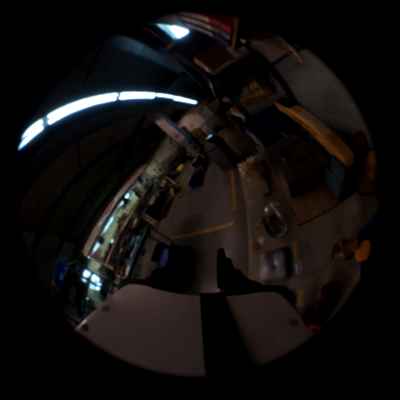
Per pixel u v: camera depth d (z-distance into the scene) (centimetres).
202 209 210.2
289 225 23.4
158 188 444.2
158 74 153.8
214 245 131.4
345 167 5.9
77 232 289.6
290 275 14.3
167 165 913.0
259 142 96.7
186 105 460.4
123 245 257.4
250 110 57.8
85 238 253.3
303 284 9.8
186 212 254.1
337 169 9.0
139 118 316.8
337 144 7.1
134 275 94.2
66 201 155.0
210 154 212.1
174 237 221.1
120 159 459.6
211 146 192.9
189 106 521.9
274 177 38.2
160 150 847.1
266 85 41.9
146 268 221.2
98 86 56.0
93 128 96.4
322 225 14.1
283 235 23.3
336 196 11.6
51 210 54.3
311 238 15.4
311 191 20.7
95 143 186.9
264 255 23.0
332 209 12.6
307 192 21.9
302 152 22.9
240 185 167.8
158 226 347.6
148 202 376.9
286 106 19.0
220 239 131.0
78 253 195.2
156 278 6.2
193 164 357.4
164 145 806.8
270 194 35.7
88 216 394.4
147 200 406.4
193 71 71.8
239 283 5.2
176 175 688.0
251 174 42.3
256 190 42.8
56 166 74.0
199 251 143.1
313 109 21.4
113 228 647.8
